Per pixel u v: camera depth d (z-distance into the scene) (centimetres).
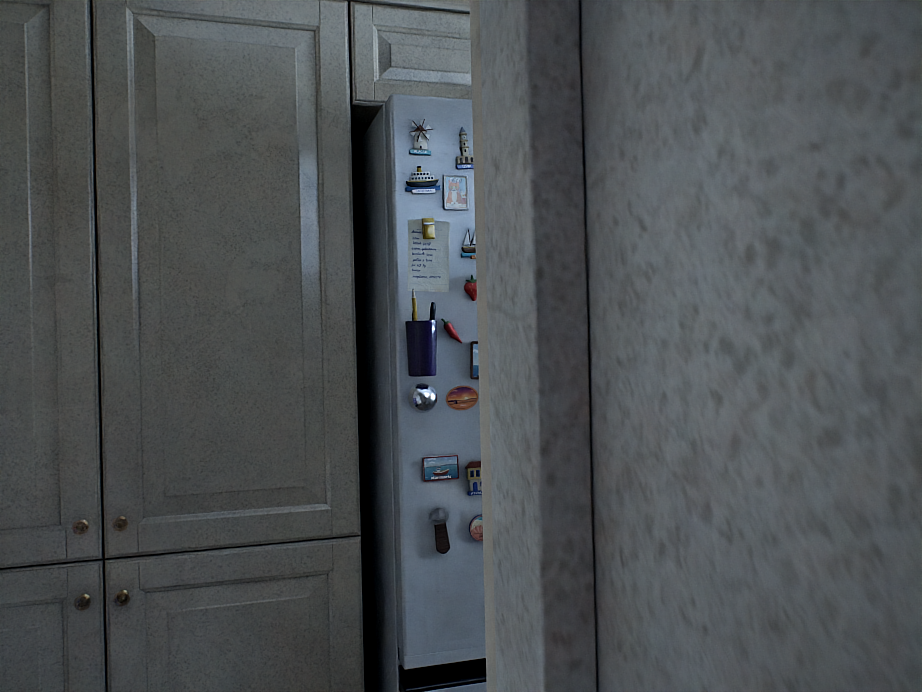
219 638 166.5
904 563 8.2
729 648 11.2
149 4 163.9
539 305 14.9
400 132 160.9
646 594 13.3
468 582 163.9
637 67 13.2
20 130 156.5
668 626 12.7
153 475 163.5
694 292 11.8
